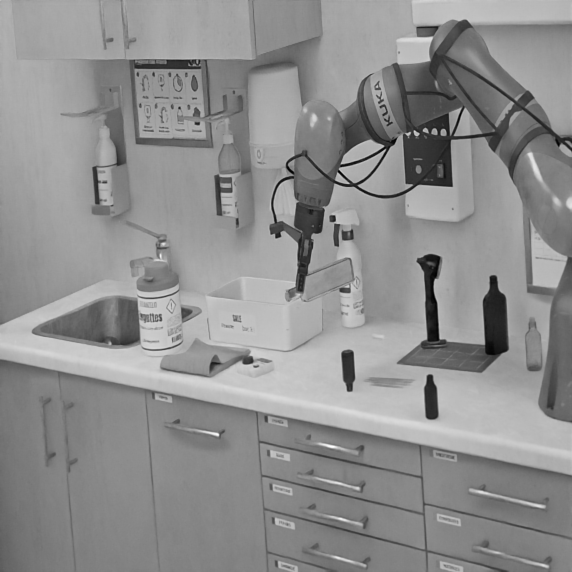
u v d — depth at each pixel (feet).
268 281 13.787
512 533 10.802
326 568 12.043
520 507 10.729
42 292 16.711
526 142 10.991
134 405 13.273
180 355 12.865
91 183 15.958
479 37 11.526
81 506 13.922
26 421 14.300
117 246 15.814
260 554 12.483
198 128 14.802
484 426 10.924
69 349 13.835
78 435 13.825
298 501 12.129
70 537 14.083
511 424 10.900
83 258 16.190
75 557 14.072
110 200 15.467
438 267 12.544
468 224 12.880
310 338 13.268
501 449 10.658
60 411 13.951
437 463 11.165
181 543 13.096
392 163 13.329
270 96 13.488
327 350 12.944
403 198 13.297
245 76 14.341
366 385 12.018
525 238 12.483
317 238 14.004
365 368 12.398
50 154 16.333
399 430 11.238
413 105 11.710
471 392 11.598
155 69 15.091
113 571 13.739
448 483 11.121
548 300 12.453
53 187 16.368
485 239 12.785
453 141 12.524
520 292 12.622
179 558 13.137
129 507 13.485
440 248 13.103
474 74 10.883
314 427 11.918
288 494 12.189
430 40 12.542
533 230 12.440
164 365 12.923
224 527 12.722
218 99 14.607
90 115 15.206
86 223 16.089
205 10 13.134
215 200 14.469
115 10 13.872
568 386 10.829
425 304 12.649
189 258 15.137
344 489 11.793
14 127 16.674
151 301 13.268
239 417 12.446
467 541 11.073
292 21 13.295
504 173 12.580
